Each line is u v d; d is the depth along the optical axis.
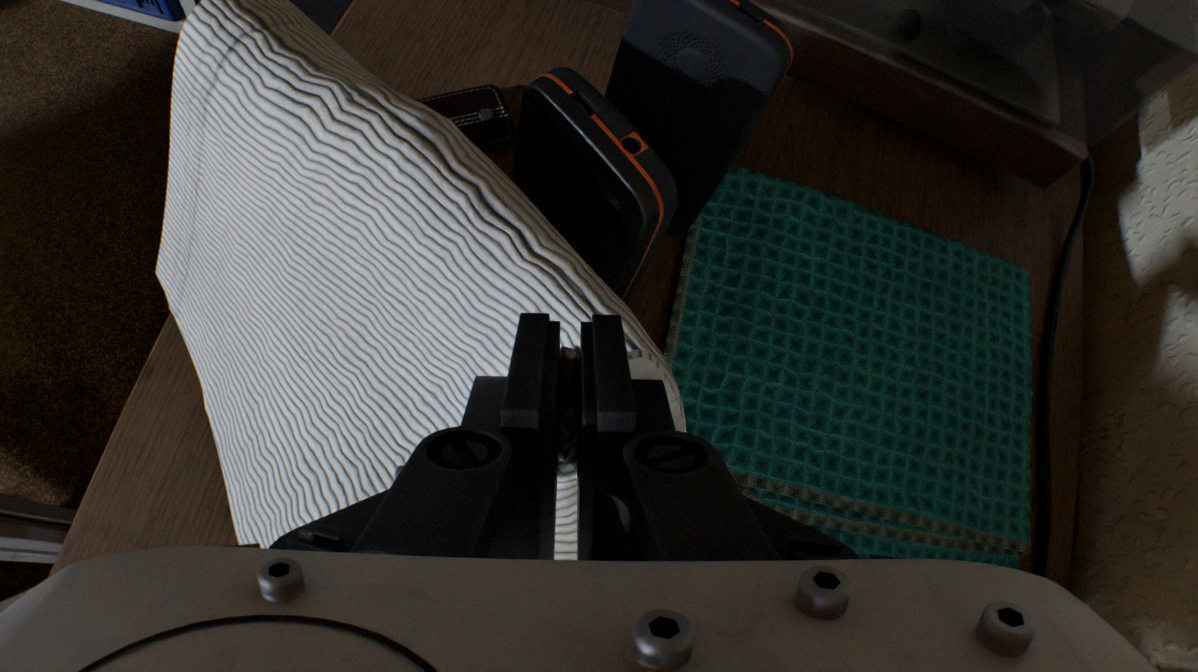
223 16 0.170
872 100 0.332
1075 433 0.322
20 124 1.090
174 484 0.251
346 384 0.206
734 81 0.218
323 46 0.178
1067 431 0.322
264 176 0.178
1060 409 0.325
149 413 0.257
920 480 0.290
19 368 0.965
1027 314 0.327
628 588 0.055
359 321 0.196
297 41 0.173
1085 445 0.341
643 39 0.224
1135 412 0.313
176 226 0.227
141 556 0.056
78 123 1.109
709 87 0.226
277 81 0.166
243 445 0.221
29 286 1.007
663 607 0.053
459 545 0.071
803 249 0.316
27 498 0.910
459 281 0.179
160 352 0.265
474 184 0.171
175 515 0.247
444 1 0.343
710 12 0.201
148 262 1.054
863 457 0.289
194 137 0.190
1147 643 0.262
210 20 0.170
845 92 0.334
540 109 0.188
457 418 0.199
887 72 0.313
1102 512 0.314
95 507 0.242
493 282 0.177
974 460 0.297
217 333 0.228
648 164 0.178
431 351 0.194
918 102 0.323
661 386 0.119
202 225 0.213
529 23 0.346
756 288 0.306
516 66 0.336
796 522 0.085
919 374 0.306
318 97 0.164
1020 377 0.315
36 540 0.518
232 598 0.051
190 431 0.258
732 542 0.073
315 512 0.200
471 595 0.053
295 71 0.166
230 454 0.225
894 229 0.328
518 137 0.209
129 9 1.142
